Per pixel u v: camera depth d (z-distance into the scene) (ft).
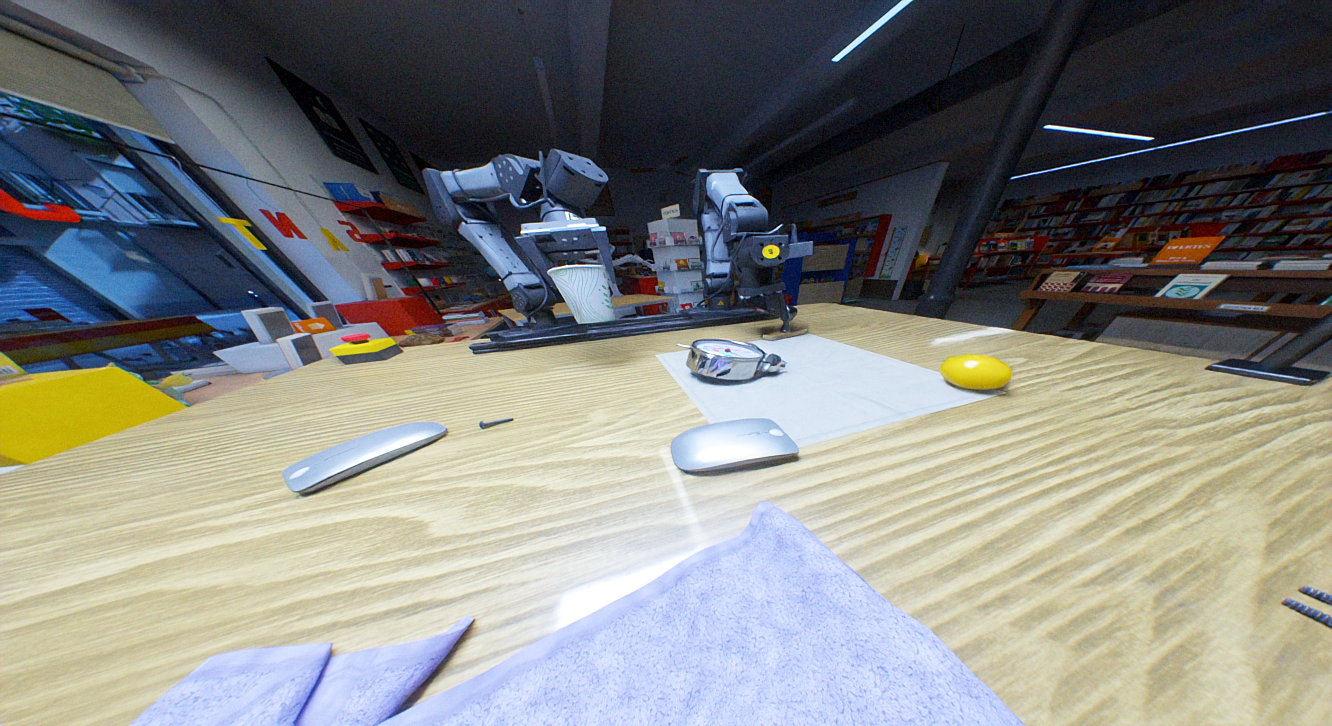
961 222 6.227
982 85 7.187
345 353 1.826
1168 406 0.946
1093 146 17.322
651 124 11.726
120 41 3.987
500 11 6.269
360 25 6.437
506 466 0.821
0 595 0.538
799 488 0.690
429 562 0.558
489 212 1.858
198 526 0.670
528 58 7.707
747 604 0.435
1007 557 0.514
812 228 18.505
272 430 1.088
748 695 0.339
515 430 1.003
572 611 0.467
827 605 0.384
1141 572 0.480
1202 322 5.317
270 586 0.529
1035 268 21.802
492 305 10.677
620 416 1.060
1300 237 13.383
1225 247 15.010
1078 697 0.352
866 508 0.627
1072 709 0.343
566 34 6.979
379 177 8.806
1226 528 0.545
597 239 1.257
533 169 1.225
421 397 1.314
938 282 6.995
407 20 6.372
